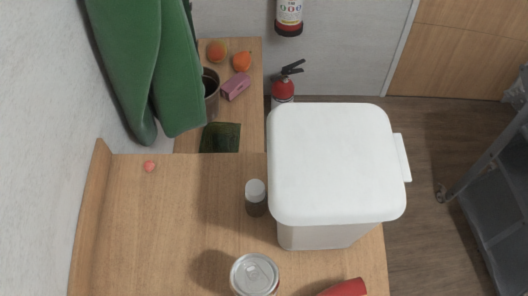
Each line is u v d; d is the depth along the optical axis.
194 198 0.592
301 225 0.365
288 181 0.377
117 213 0.579
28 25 0.364
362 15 1.384
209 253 0.539
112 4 0.445
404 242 1.406
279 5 1.254
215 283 0.512
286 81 1.500
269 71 1.715
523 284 1.093
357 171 0.380
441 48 1.506
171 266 0.528
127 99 0.606
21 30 0.350
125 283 0.511
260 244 0.545
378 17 1.385
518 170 1.025
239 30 1.485
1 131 0.326
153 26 0.486
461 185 1.281
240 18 1.426
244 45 1.446
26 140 0.380
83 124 0.547
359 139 0.402
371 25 1.429
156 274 0.520
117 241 0.551
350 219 0.359
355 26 1.442
